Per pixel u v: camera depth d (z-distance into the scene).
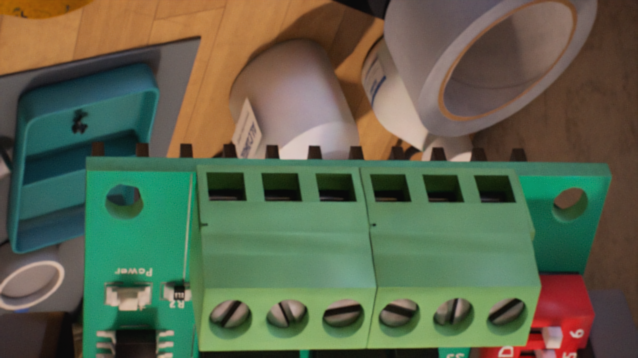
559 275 0.131
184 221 0.121
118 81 0.693
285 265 0.113
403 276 0.115
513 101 0.760
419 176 0.121
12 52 0.656
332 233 0.116
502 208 0.120
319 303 0.114
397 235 0.117
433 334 0.118
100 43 0.683
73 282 0.843
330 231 0.116
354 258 0.115
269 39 0.749
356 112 0.854
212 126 0.788
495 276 0.116
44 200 0.756
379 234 0.117
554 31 0.746
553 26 0.746
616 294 0.138
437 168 0.122
